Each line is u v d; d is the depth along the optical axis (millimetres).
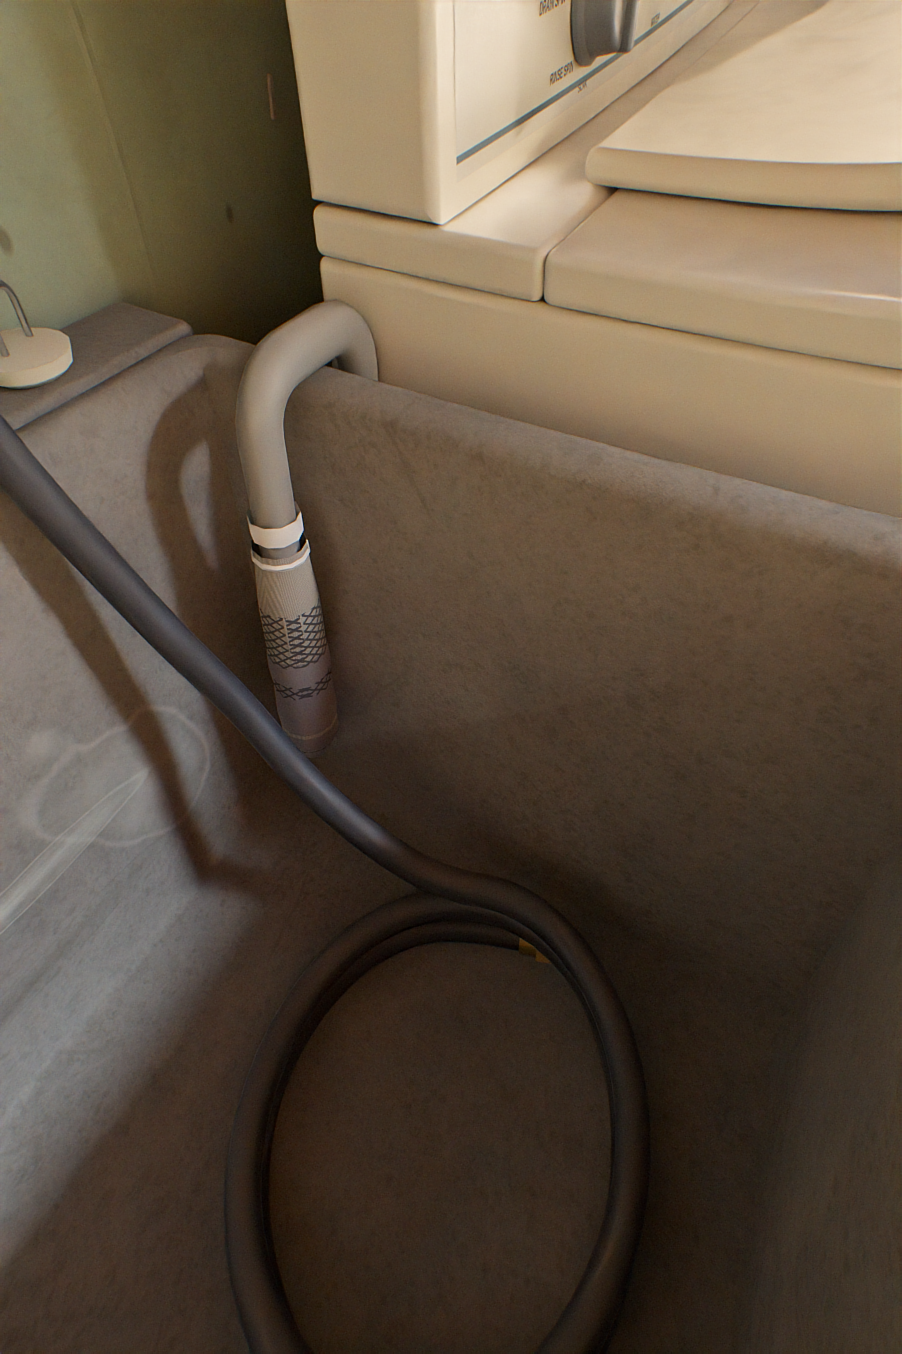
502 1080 505
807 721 390
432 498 435
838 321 357
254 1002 543
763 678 389
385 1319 429
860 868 425
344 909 589
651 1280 437
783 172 421
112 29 504
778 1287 375
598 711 460
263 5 596
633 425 434
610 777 487
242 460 425
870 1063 338
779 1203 407
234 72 585
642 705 439
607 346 417
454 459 412
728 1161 474
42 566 413
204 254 602
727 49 600
